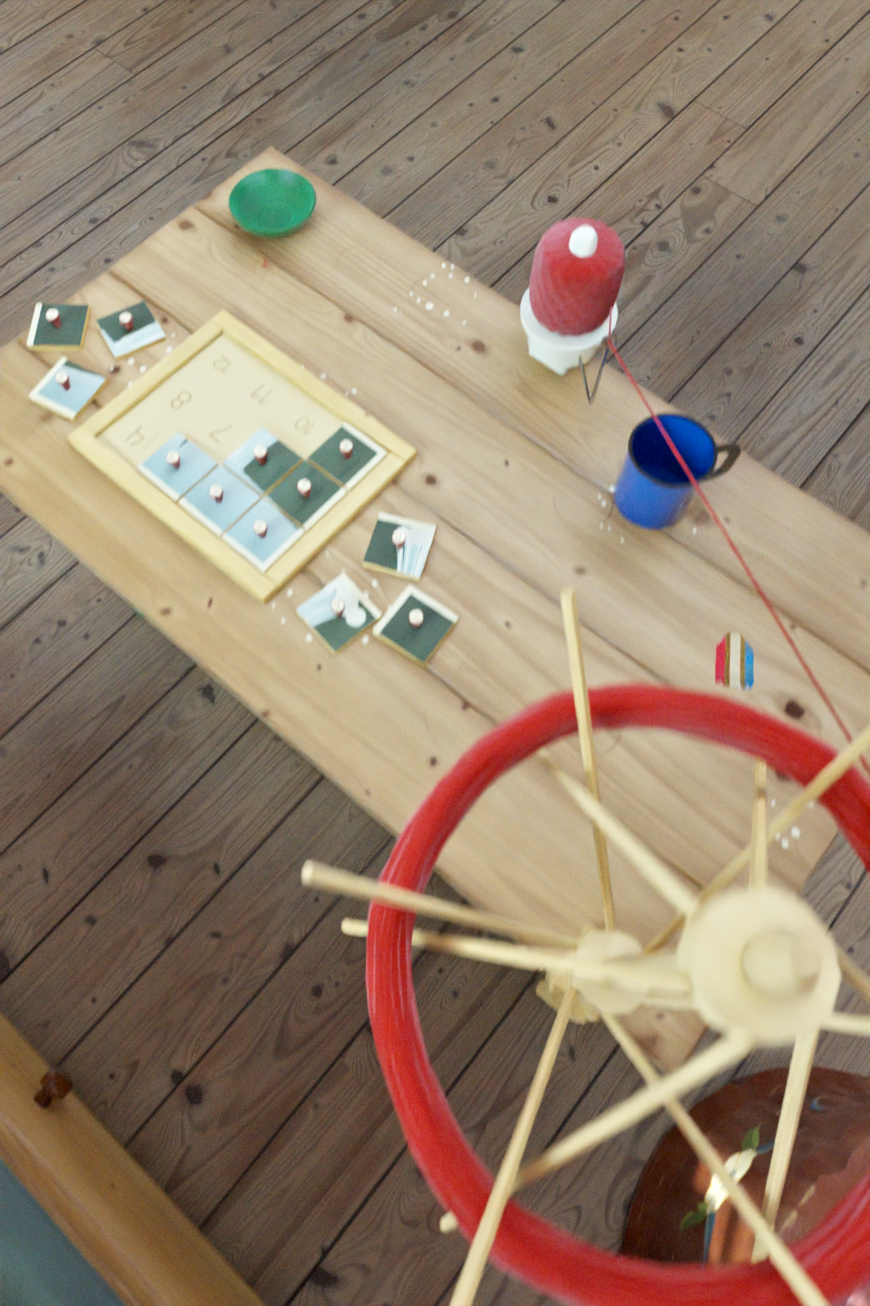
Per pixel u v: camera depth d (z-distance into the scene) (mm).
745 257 1647
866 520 1429
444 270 972
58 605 1362
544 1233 419
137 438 878
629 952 620
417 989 1151
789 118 1794
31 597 1367
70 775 1258
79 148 1748
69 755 1269
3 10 1911
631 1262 420
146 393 895
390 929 463
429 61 1855
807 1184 697
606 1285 405
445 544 839
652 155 1750
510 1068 1115
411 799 744
